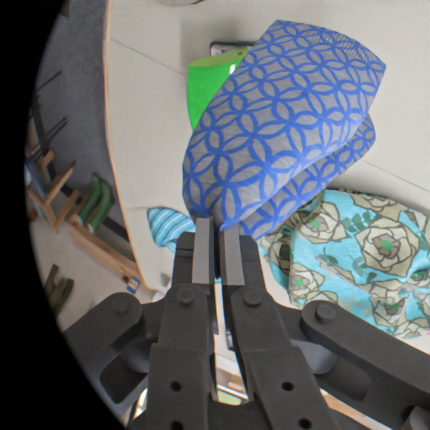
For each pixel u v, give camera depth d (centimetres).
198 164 12.0
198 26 24.4
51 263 155.3
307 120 14.3
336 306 8.6
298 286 41.1
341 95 16.5
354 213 33.0
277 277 43.5
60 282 148.4
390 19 24.1
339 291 42.8
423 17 23.8
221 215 10.3
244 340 6.4
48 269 149.9
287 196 15.1
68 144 168.3
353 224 33.6
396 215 34.0
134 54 25.8
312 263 39.9
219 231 10.0
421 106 28.8
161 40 25.0
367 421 236.6
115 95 29.2
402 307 41.8
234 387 199.1
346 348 7.3
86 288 171.2
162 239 42.3
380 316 41.5
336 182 35.2
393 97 28.5
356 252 35.3
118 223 226.8
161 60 26.5
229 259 8.9
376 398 7.2
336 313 8.3
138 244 51.1
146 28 24.0
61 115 149.5
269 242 42.8
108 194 192.0
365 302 42.8
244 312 7.2
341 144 17.0
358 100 17.6
